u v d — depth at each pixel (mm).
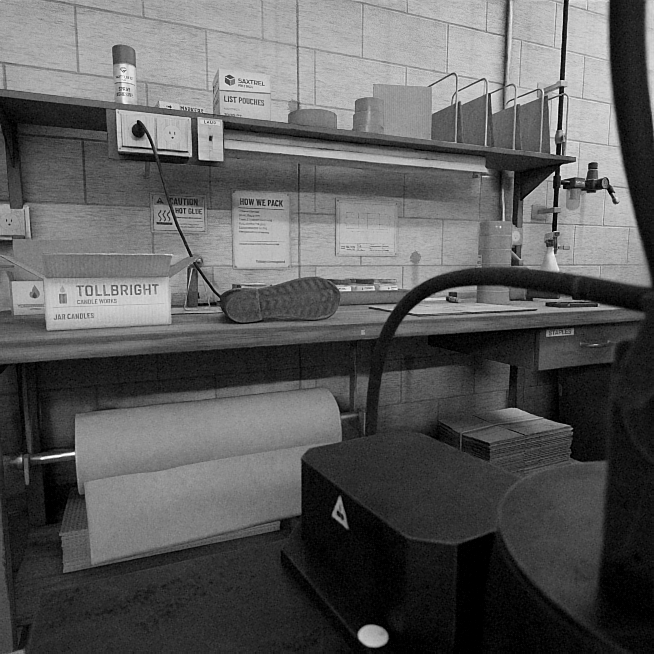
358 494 226
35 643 209
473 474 247
